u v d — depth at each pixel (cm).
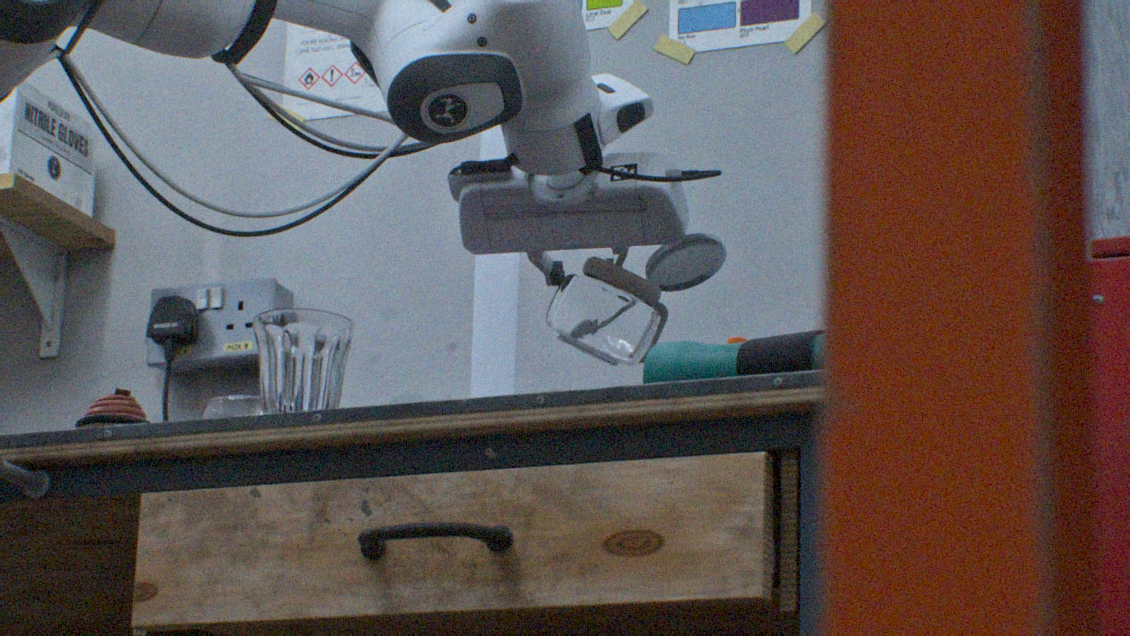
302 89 307.3
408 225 297.7
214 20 228.5
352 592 209.4
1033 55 49.1
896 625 47.3
